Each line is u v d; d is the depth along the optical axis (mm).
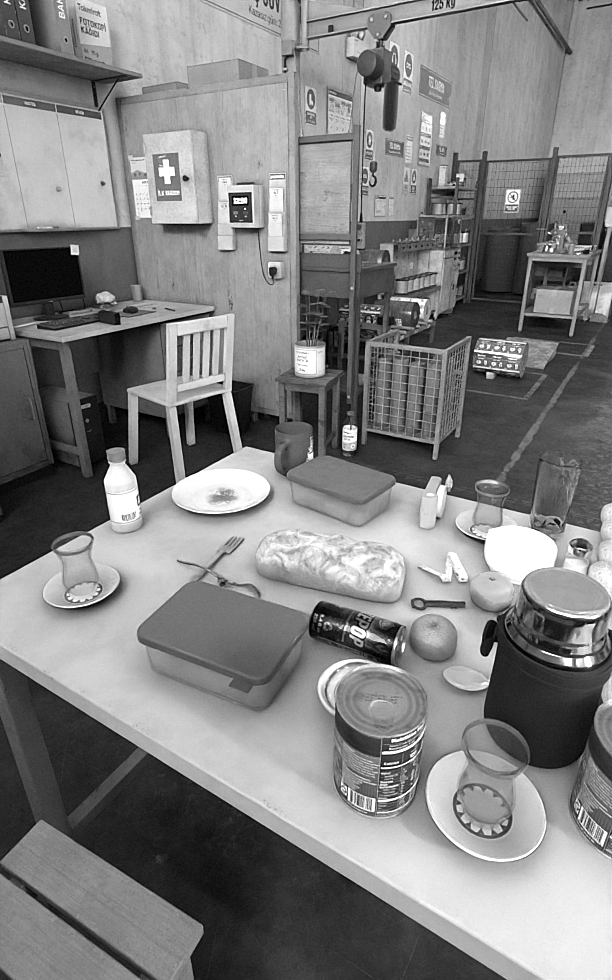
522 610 539
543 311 6442
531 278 7488
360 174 6006
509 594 794
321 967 1037
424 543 981
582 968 427
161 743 611
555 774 574
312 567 844
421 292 6531
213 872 1187
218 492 1152
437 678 695
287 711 650
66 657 730
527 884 480
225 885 1164
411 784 529
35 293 2970
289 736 618
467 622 791
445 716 642
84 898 726
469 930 450
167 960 665
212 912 1119
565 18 12100
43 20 2693
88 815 1111
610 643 541
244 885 1164
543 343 5457
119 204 3508
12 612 813
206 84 3094
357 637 706
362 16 3732
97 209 3365
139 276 3743
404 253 6716
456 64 7576
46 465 2971
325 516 1070
